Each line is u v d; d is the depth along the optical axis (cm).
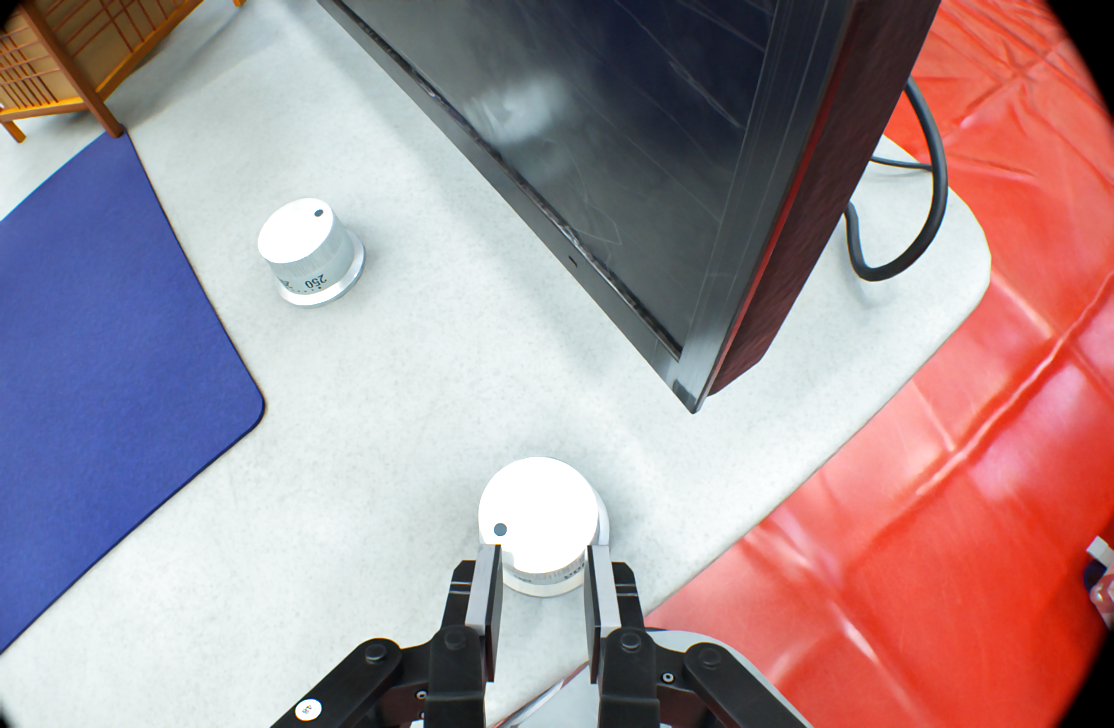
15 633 20.2
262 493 23.1
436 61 15.2
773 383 23.3
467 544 21.4
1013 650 73.8
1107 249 108.2
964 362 99.1
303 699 10.6
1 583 21.4
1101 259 107.0
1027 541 81.8
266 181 32.1
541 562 17.8
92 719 18.7
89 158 36.4
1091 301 102.0
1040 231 112.2
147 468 23.8
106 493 23.3
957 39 151.2
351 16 20.3
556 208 13.8
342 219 29.8
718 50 6.2
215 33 43.2
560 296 26.2
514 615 20.1
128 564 21.9
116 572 21.8
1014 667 72.4
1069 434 89.2
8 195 37.1
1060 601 75.6
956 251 25.5
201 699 19.2
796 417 22.5
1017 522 83.7
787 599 84.2
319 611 20.6
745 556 88.1
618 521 21.3
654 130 8.4
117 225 31.9
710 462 22.0
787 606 83.7
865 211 27.1
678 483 21.8
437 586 20.8
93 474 23.8
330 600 20.8
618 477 22.1
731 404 23.0
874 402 22.5
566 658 19.2
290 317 27.1
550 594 20.0
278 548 21.9
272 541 22.1
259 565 21.6
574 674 67.0
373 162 31.7
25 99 35.7
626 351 24.6
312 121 34.4
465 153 17.3
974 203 117.3
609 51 8.1
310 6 42.7
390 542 21.7
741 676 11.2
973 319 103.2
